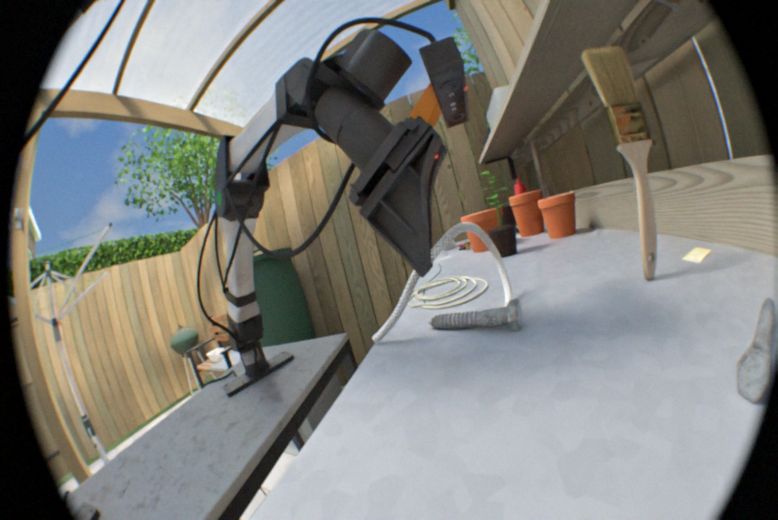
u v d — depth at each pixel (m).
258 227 1.601
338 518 0.069
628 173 0.314
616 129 0.127
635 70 0.153
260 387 0.394
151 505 0.076
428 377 0.168
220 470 0.172
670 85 0.110
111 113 0.373
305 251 1.634
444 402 0.134
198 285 0.279
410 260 0.222
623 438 0.051
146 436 0.197
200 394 0.383
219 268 0.375
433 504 0.069
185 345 1.824
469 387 0.140
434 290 0.414
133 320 1.444
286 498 0.079
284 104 0.217
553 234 0.495
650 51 0.101
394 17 1.130
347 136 0.204
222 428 0.260
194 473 0.155
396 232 0.221
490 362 0.158
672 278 0.112
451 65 0.129
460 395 0.135
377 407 0.148
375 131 0.195
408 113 1.285
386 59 0.176
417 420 0.126
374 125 0.196
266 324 1.127
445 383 0.153
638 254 0.199
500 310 0.195
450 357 0.185
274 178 1.619
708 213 0.093
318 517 0.069
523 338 0.169
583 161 0.498
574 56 0.251
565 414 0.084
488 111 1.156
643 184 0.123
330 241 1.564
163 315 1.908
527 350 0.152
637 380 0.069
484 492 0.067
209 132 1.157
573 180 0.591
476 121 1.188
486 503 0.062
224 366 1.622
